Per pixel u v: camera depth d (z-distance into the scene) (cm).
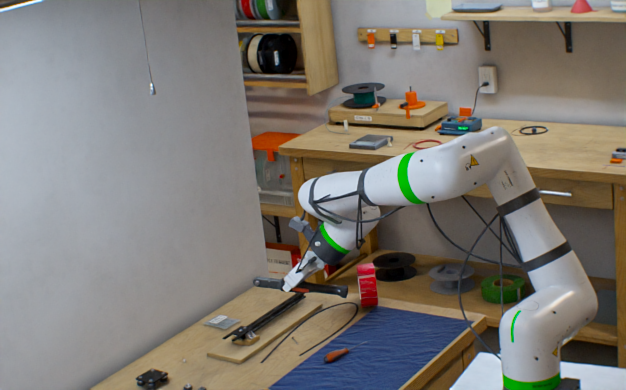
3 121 276.8
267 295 354.3
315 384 294.7
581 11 458.7
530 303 261.2
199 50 334.2
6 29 274.9
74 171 297.7
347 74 550.8
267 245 592.3
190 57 331.2
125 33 308.6
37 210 288.3
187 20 328.7
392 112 512.4
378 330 321.3
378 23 532.0
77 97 296.2
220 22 340.8
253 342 319.2
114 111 307.8
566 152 453.1
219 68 342.4
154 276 326.7
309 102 568.8
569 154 450.2
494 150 267.6
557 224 513.0
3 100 276.2
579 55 481.5
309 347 316.1
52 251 293.7
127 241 316.3
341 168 495.8
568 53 484.0
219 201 347.9
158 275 328.1
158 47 319.7
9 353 284.5
